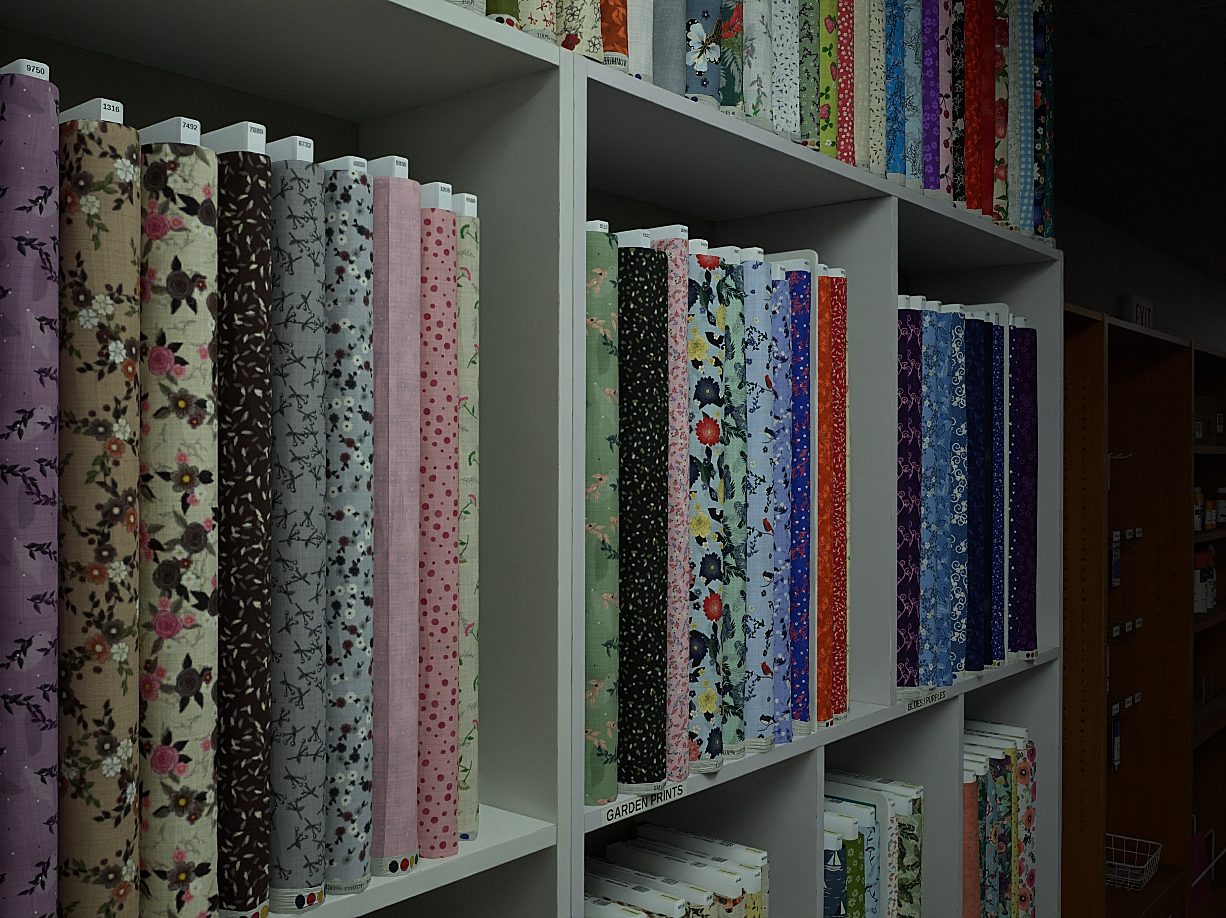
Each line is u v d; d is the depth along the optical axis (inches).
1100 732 114.96
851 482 64.82
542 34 42.49
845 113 59.71
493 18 40.86
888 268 63.45
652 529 46.60
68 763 29.56
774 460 54.97
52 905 28.81
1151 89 121.17
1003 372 75.75
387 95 46.24
